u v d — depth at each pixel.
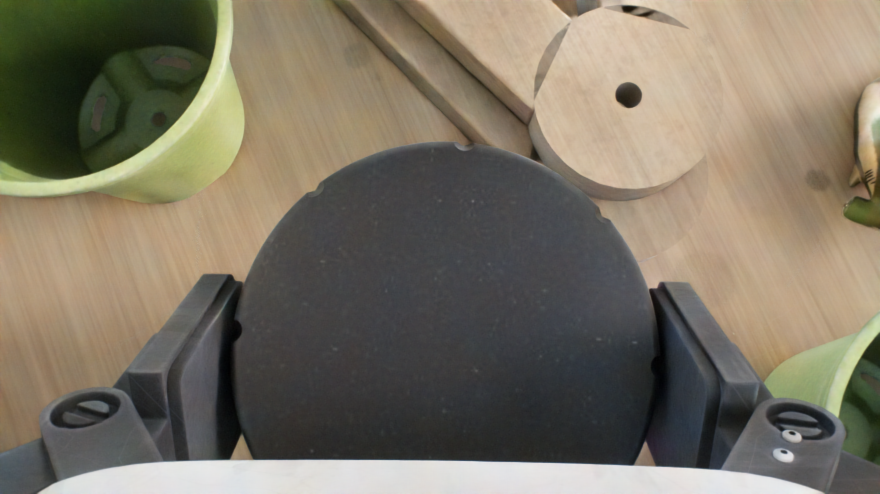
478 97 0.271
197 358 0.124
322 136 0.285
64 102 0.271
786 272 0.283
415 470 0.087
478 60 0.256
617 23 0.258
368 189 0.140
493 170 0.141
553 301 0.138
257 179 0.282
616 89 0.258
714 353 0.122
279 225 0.138
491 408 0.134
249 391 0.133
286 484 0.083
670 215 0.266
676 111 0.253
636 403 0.135
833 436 0.106
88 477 0.085
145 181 0.230
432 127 0.287
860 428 0.270
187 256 0.276
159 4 0.259
